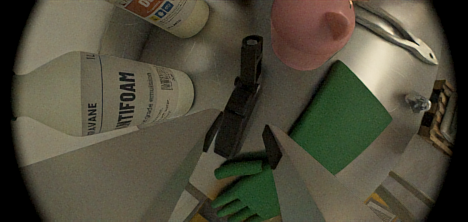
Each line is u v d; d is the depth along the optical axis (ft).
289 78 0.517
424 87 0.254
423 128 1.542
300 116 0.513
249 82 0.417
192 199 3.521
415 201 1.495
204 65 0.651
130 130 1.192
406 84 0.305
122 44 0.669
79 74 0.183
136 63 0.382
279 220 0.570
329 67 0.452
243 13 0.558
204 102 0.667
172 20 0.472
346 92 0.396
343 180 0.448
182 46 0.695
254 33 0.550
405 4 0.234
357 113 0.383
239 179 0.634
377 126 0.350
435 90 1.290
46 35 0.234
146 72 0.400
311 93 0.490
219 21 0.604
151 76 0.416
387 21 0.307
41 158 0.338
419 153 1.652
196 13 0.524
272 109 0.553
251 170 0.535
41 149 0.340
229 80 0.611
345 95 0.398
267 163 0.527
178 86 0.553
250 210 0.558
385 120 0.335
